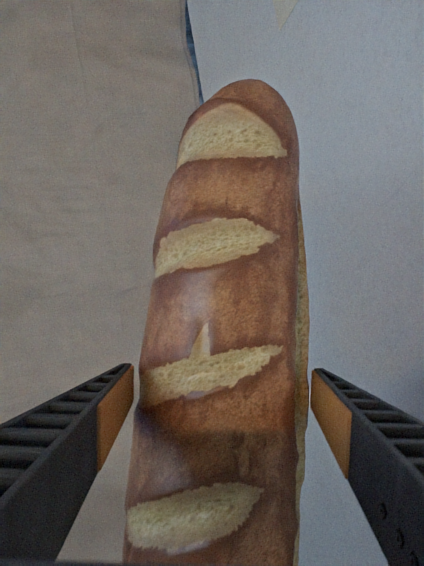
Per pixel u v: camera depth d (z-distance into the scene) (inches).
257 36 17.87
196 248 6.33
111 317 23.21
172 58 25.64
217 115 6.68
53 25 23.59
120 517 22.61
